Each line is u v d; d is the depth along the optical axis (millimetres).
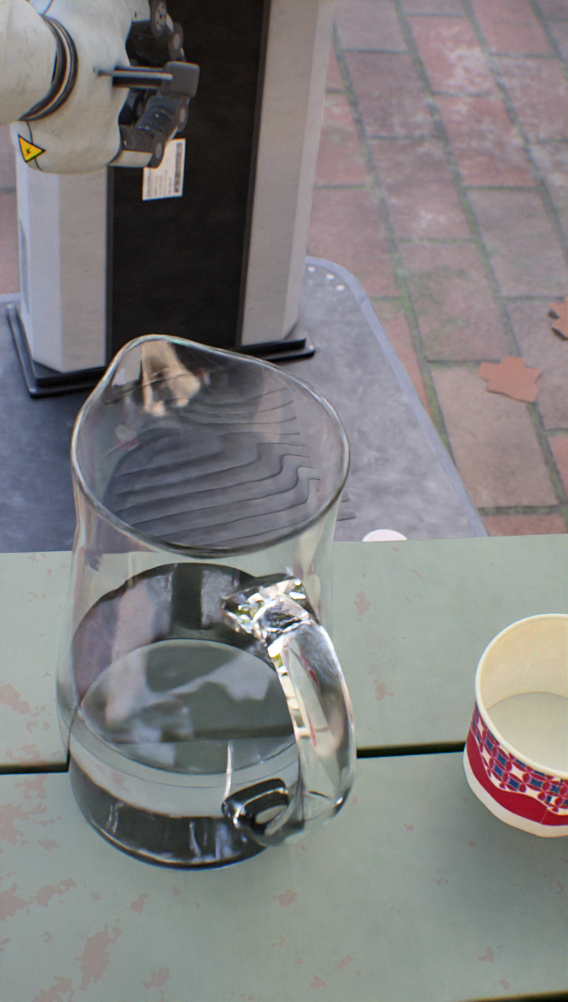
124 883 666
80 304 1505
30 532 1441
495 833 698
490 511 1867
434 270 2173
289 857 681
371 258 2180
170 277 1514
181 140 1398
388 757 723
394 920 664
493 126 2442
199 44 1328
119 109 868
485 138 2416
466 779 717
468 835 696
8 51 728
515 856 690
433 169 2343
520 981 647
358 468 1532
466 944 658
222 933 653
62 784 697
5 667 739
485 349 2067
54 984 629
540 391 2020
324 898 669
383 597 788
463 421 1969
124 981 633
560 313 2121
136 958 641
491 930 663
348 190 2287
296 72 1381
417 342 2065
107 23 844
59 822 684
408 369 2027
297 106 1409
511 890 678
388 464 1539
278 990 637
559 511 1876
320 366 1628
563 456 1941
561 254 2226
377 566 802
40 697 729
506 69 2569
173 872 671
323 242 2195
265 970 643
